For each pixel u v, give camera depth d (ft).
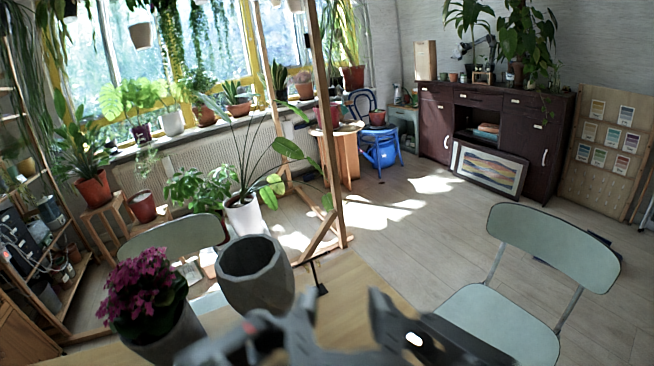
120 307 0.798
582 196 4.740
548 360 1.312
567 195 5.149
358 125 7.173
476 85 5.994
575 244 1.372
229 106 6.756
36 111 2.437
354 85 8.411
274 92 7.206
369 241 5.425
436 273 4.253
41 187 4.744
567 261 1.436
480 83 6.011
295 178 8.948
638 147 3.213
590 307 2.546
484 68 6.760
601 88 3.720
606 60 3.543
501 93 5.514
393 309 0.389
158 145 5.899
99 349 1.065
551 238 1.575
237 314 1.440
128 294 0.873
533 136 5.046
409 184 7.464
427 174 7.868
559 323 1.526
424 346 0.338
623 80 3.319
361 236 5.624
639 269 2.617
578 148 4.622
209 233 2.478
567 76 4.572
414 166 8.538
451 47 7.559
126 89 5.424
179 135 6.189
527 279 3.542
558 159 4.757
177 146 6.646
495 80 6.327
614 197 3.918
